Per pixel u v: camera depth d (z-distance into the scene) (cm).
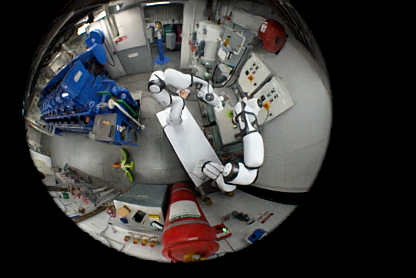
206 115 173.1
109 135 87.8
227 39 83.2
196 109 209.0
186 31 167.3
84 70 67.1
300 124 28.8
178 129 107.3
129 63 222.7
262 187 54.1
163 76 55.3
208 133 156.2
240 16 68.3
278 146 54.0
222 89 124.1
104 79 136.5
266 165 64.9
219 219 43.5
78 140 149.9
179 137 102.7
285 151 42.3
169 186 130.4
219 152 106.7
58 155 97.8
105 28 111.0
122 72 245.8
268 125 73.5
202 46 132.4
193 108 210.0
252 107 47.7
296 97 33.9
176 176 140.9
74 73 51.4
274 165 52.1
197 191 125.0
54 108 59.5
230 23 72.5
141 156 156.2
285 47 30.9
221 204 75.0
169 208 56.4
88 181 99.0
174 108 77.1
